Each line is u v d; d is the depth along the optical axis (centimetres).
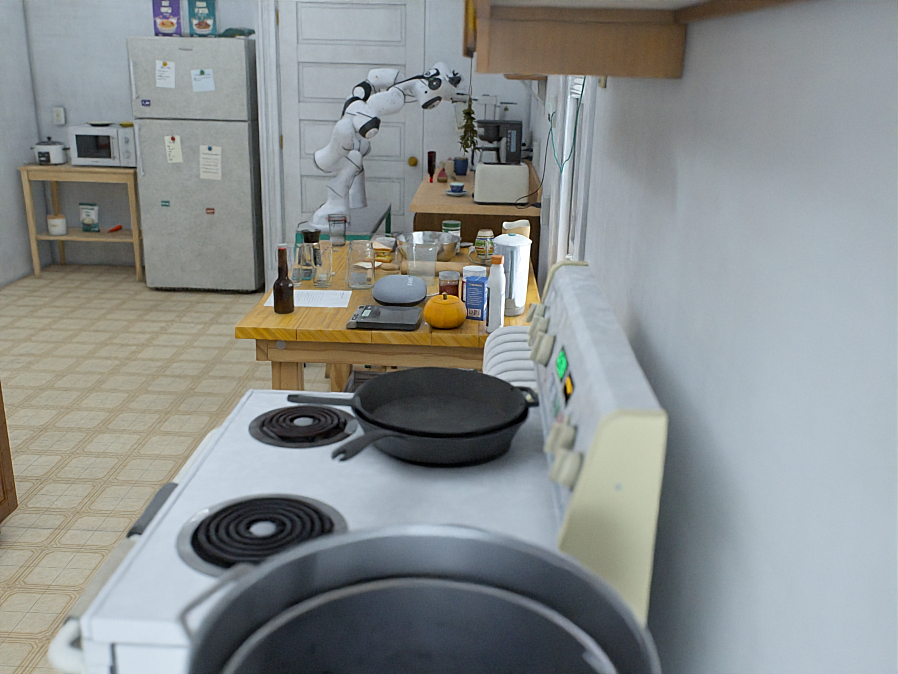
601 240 207.6
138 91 559.9
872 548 62.4
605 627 80.3
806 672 73.7
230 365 463.3
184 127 565.6
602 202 208.2
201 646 72.3
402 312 278.3
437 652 92.0
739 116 98.8
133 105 562.7
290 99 554.7
